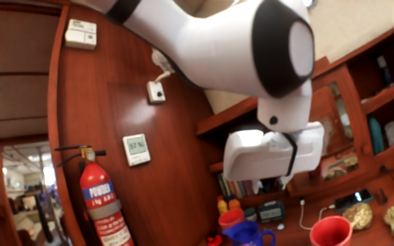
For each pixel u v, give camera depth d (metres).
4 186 0.685
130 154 0.456
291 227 0.374
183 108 0.786
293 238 0.320
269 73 0.097
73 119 0.357
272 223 0.457
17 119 0.799
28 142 1.122
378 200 0.178
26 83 0.607
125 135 0.485
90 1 0.088
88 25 0.446
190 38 0.161
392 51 0.215
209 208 0.652
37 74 0.620
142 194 0.448
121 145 0.460
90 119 0.403
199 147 0.768
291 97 0.160
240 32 0.098
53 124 0.281
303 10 0.124
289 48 0.086
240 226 0.394
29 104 0.783
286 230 0.375
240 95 0.815
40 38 0.453
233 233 0.380
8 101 0.581
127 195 0.408
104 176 0.305
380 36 0.202
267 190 0.631
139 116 0.559
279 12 0.082
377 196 0.192
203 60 0.147
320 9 0.376
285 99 0.165
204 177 0.711
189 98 0.861
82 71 0.421
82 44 0.419
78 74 0.406
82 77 0.416
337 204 0.310
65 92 0.355
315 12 0.398
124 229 0.284
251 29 0.089
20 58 0.441
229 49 0.111
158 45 0.166
